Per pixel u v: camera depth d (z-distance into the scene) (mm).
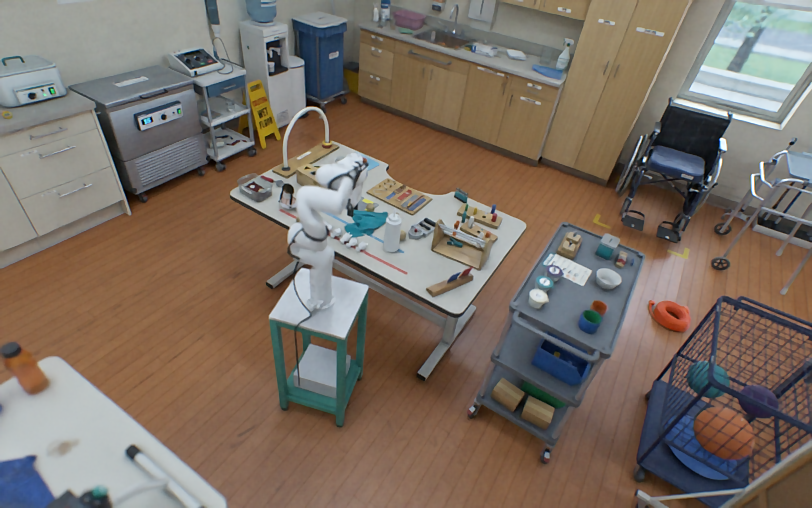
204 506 1399
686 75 4160
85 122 3007
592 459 2417
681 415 2027
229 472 2187
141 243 3322
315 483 2186
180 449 2247
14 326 2693
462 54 4521
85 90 3212
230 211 3710
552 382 2155
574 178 4699
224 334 2786
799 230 4267
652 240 3995
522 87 4397
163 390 2472
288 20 4831
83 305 2851
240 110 4111
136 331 2742
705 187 3905
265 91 4506
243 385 2539
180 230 3472
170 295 2978
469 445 2405
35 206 2967
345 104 5518
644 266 3706
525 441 2454
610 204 4382
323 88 5104
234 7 4236
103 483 1424
